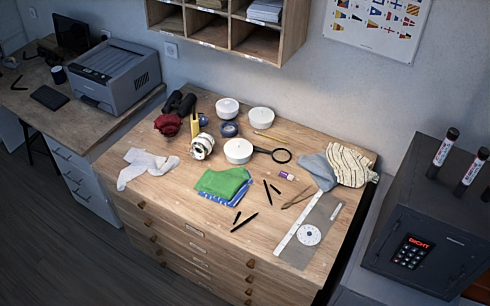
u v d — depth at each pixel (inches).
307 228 48.44
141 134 60.75
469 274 38.29
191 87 71.40
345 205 51.81
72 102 70.42
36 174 92.15
